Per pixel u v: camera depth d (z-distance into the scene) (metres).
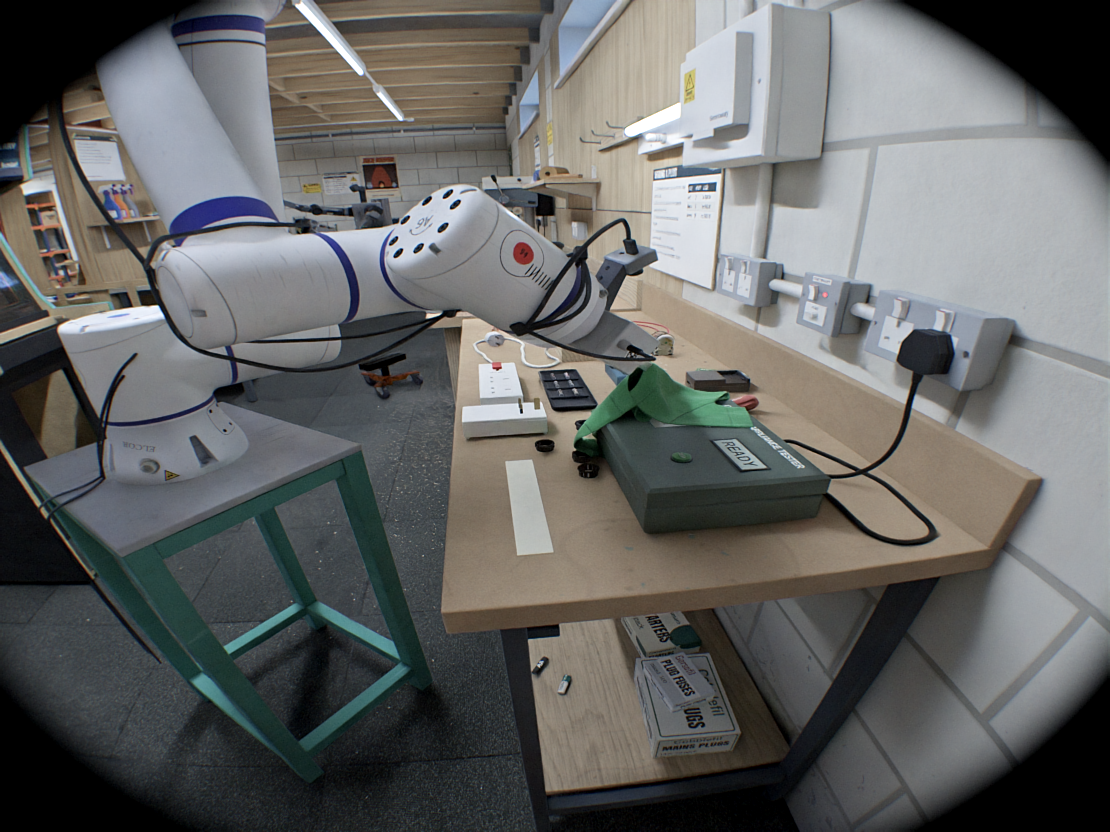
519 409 0.749
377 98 4.256
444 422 2.756
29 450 1.386
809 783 0.828
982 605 0.496
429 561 1.690
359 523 0.910
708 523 0.510
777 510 0.511
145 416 0.698
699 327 1.121
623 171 1.586
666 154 1.219
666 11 1.052
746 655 1.088
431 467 2.292
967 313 0.446
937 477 0.530
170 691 1.188
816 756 0.794
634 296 1.574
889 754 0.627
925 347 0.474
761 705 0.985
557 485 0.610
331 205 6.259
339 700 1.188
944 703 0.540
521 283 0.414
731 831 0.865
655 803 0.936
